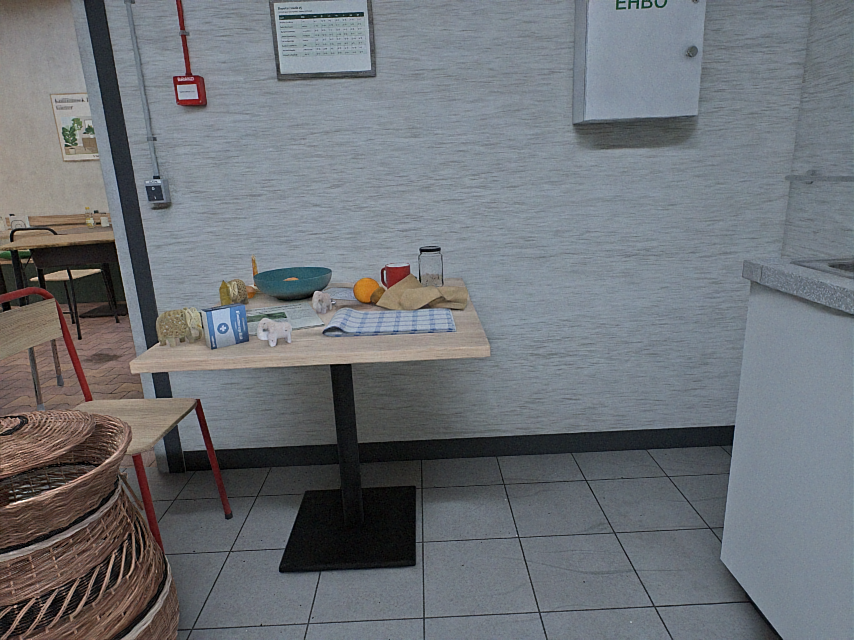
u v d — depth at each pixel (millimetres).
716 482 1965
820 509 1043
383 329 1349
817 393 1037
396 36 1803
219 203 1929
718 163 1926
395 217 1953
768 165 1931
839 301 944
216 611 1478
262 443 2168
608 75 1704
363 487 2028
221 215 1939
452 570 1591
